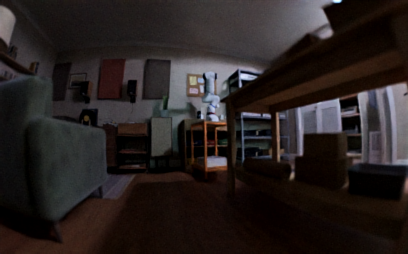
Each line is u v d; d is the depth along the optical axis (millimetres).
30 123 351
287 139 3098
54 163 439
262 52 3111
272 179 881
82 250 404
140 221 786
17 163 305
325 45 415
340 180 540
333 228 540
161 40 2634
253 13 1934
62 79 2048
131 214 859
